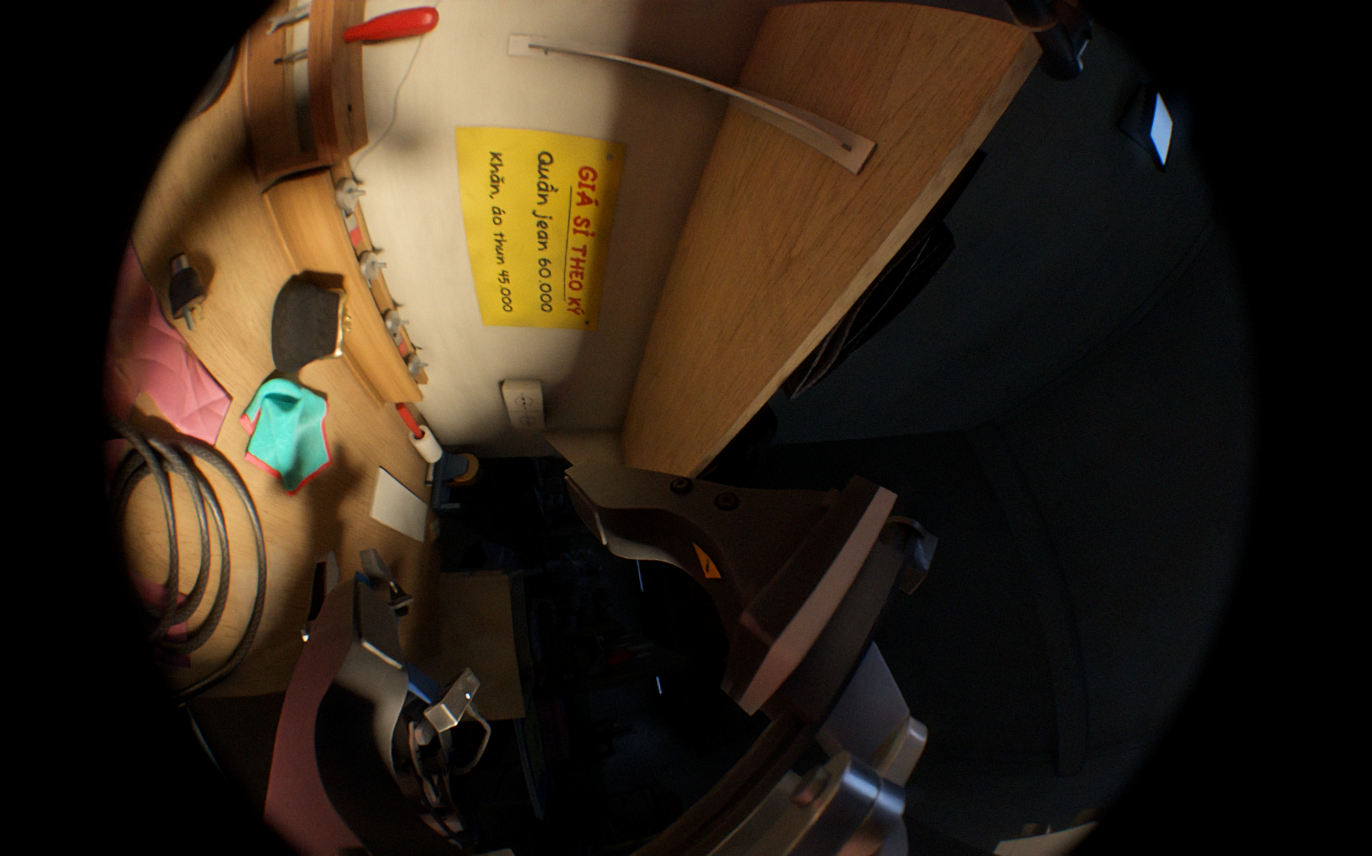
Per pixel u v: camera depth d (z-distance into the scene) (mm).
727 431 336
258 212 135
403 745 158
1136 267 588
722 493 73
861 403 1197
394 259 358
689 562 77
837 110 162
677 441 482
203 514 94
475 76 208
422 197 304
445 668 873
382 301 365
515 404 689
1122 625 865
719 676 7201
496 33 174
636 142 328
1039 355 1210
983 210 456
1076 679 992
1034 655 1560
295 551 230
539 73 229
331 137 139
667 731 4923
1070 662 1098
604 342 633
